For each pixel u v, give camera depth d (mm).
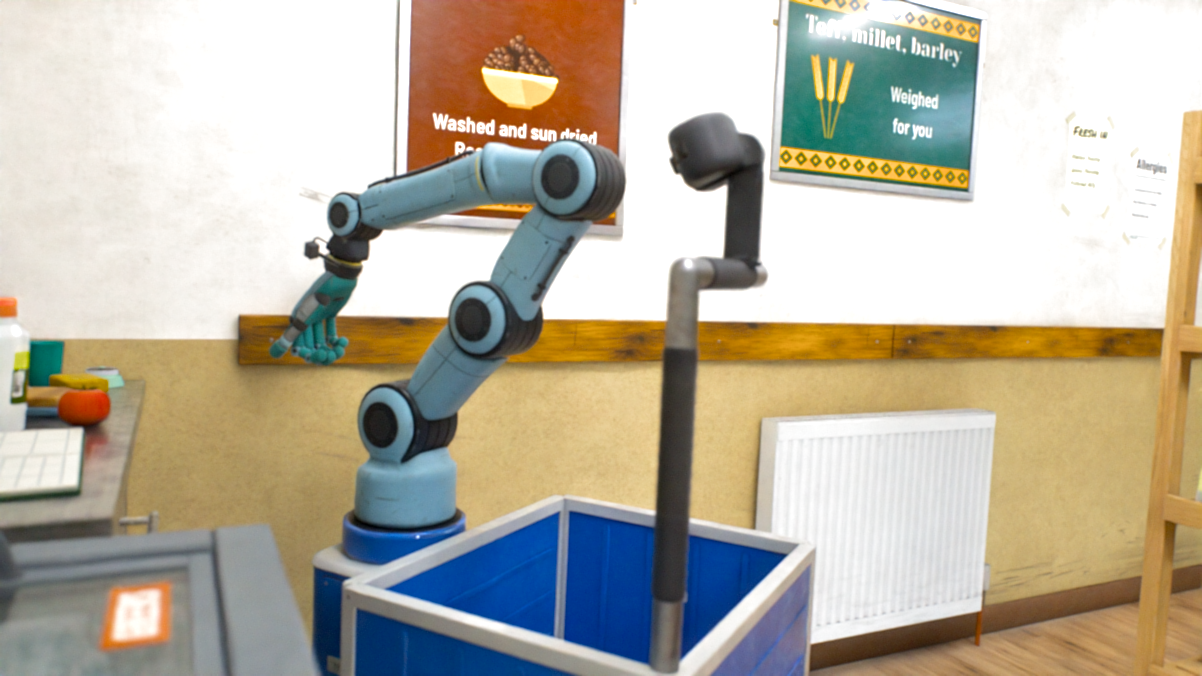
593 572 1548
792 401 2318
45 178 1531
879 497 2352
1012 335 2652
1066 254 2763
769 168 2223
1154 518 1442
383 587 1151
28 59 1506
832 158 2303
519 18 1888
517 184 1243
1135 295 2937
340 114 1744
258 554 694
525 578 1475
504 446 1960
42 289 1543
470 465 1928
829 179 2296
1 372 1066
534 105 1919
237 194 1672
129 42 1571
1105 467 2941
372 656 1082
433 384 1322
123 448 1036
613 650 1534
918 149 2437
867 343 2393
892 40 2362
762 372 2265
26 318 1535
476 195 1283
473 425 1923
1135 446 3006
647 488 2138
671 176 2096
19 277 1526
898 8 2362
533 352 1951
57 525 758
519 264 1241
